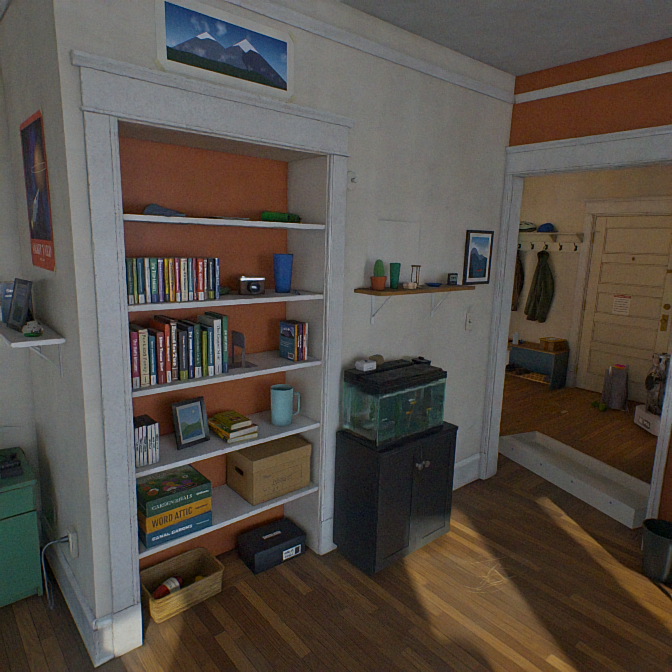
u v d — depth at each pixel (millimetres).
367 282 2697
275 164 2593
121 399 1929
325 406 2619
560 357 6021
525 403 5512
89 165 1731
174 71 1878
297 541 2736
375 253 2701
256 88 2100
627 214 5541
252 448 2595
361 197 2572
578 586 2606
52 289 2071
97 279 1805
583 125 2964
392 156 2666
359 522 2614
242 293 2378
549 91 3073
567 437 4586
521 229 6251
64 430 2166
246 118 2074
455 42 2721
